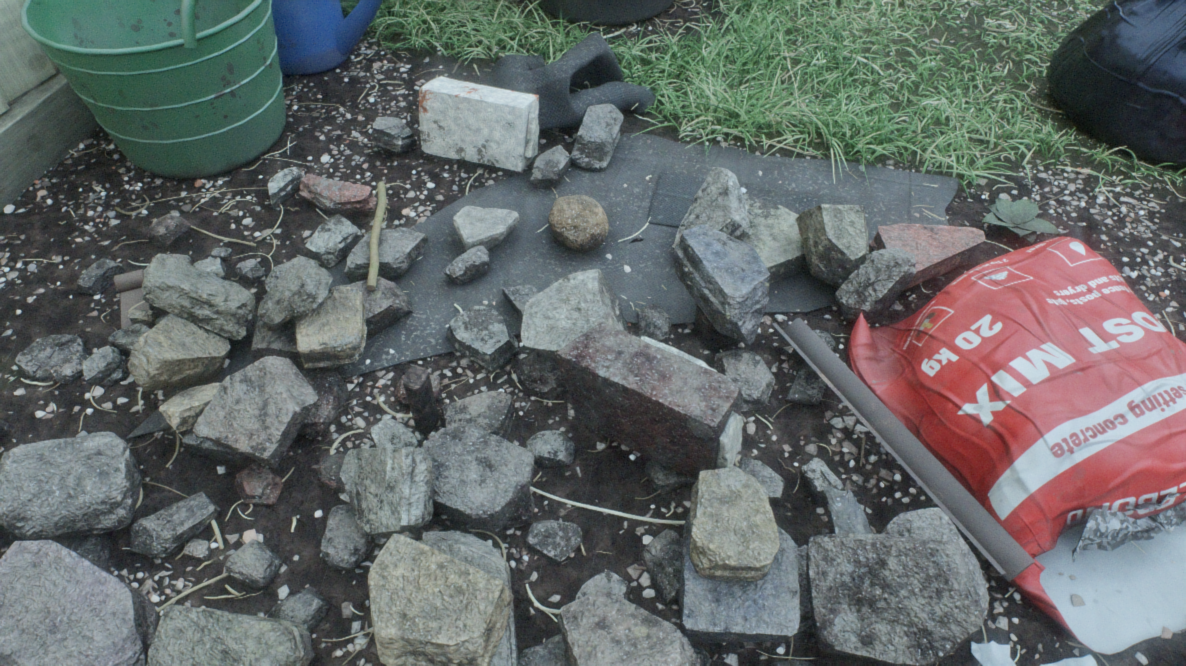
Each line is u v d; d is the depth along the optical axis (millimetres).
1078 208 1179
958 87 1377
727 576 710
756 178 1207
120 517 784
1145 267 1089
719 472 749
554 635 752
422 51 1449
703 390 764
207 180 1198
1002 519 748
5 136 1133
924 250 1029
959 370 813
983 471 786
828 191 1188
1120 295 860
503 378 956
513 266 1076
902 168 1235
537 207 1157
